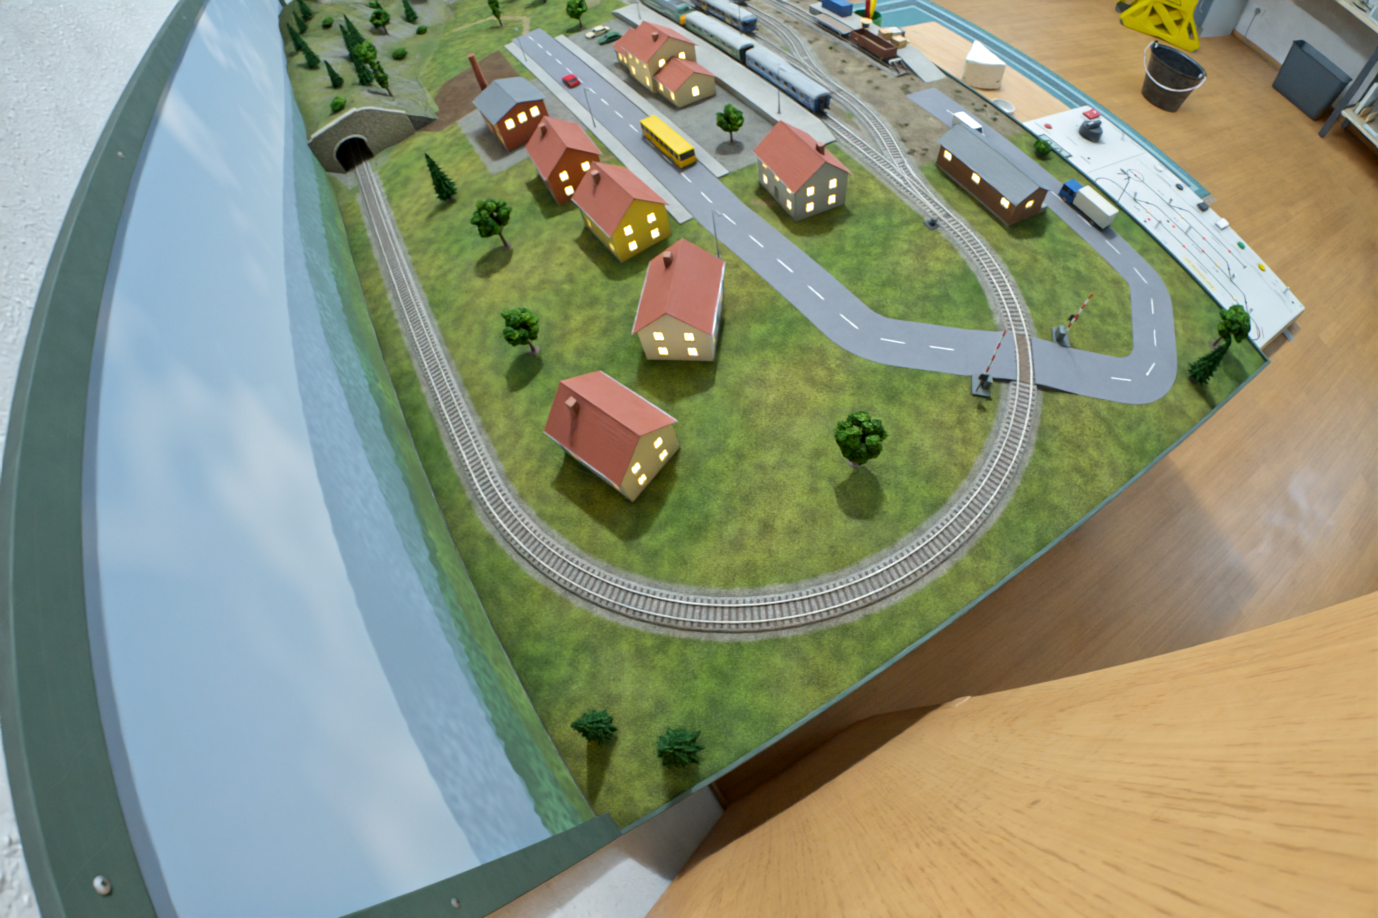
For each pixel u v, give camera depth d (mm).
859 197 796
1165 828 127
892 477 669
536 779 498
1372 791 74
